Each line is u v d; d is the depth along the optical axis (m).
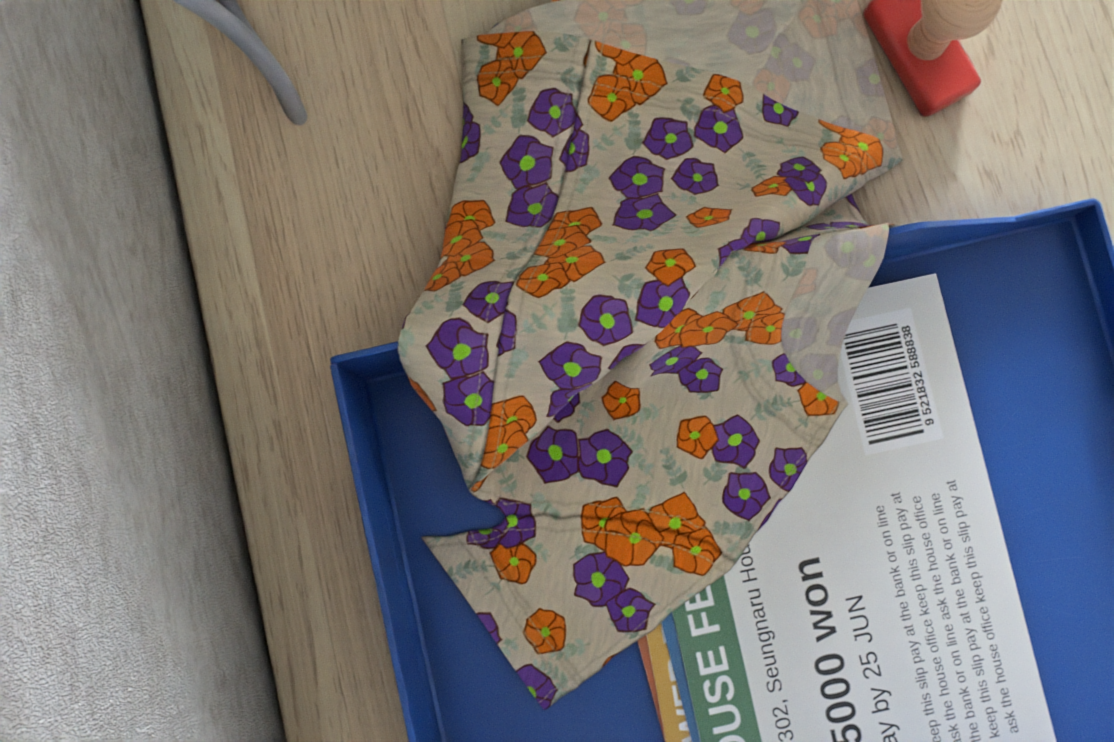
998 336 0.458
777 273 0.397
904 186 0.469
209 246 0.461
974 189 0.469
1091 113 0.473
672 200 0.431
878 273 0.460
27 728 0.253
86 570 0.302
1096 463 0.452
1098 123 0.473
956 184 0.469
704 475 0.442
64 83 0.372
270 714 0.439
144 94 0.463
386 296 0.460
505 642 0.438
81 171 0.369
